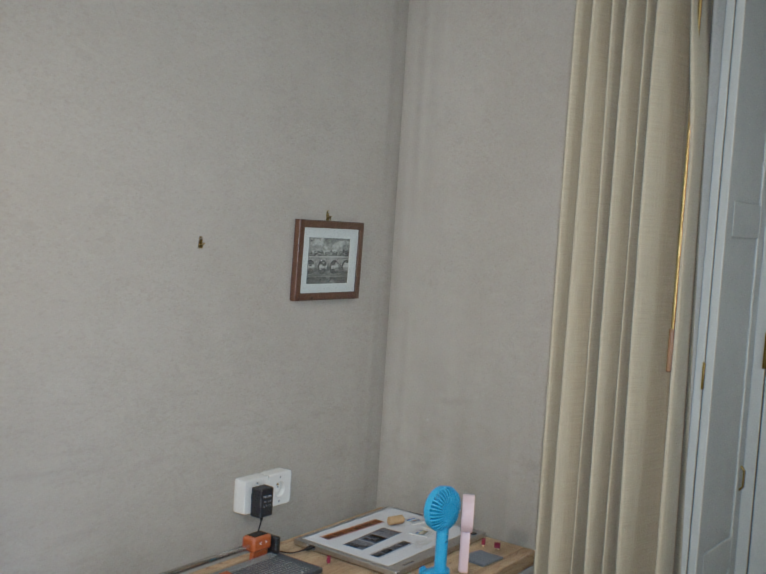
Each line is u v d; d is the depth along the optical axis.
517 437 2.575
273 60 2.333
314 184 2.498
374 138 2.689
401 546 2.430
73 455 1.962
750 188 2.208
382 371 2.820
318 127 2.491
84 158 1.921
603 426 2.102
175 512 2.204
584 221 2.122
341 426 2.683
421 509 2.760
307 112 2.451
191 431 2.223
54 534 1.942
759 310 2.419
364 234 2.690
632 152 2.087
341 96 2.555
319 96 2.483
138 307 2.065
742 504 2.449
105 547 2.050
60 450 1.936
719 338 2.116
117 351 2.030
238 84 2.246
